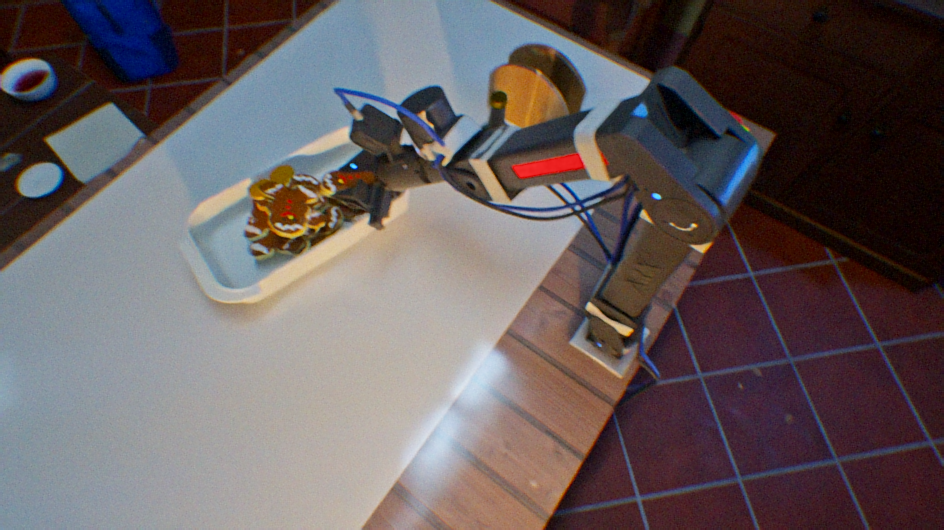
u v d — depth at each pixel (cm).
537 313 77.1
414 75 97.7
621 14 144.5
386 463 67.6
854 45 131.4
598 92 96.0
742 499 148.9
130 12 191.0
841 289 177.9
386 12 105.3
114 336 75.0
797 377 164.4
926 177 145.4
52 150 106.4
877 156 149.7
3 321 76.0
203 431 69.3
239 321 76.1
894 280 178.1
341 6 106.0
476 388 72.2
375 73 97.9
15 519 64.6
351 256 80.9
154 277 79.2
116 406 70.7
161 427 69.5
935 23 116.7
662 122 41.2
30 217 99.4
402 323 76.1
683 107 42.9
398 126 73.1
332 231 78.3
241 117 93.0
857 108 142.4
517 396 71.7
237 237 80.6
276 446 68.5
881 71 132.2
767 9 137.2
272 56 99.7
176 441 68.7
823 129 152.6
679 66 165.3
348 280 79.1
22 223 98.8
